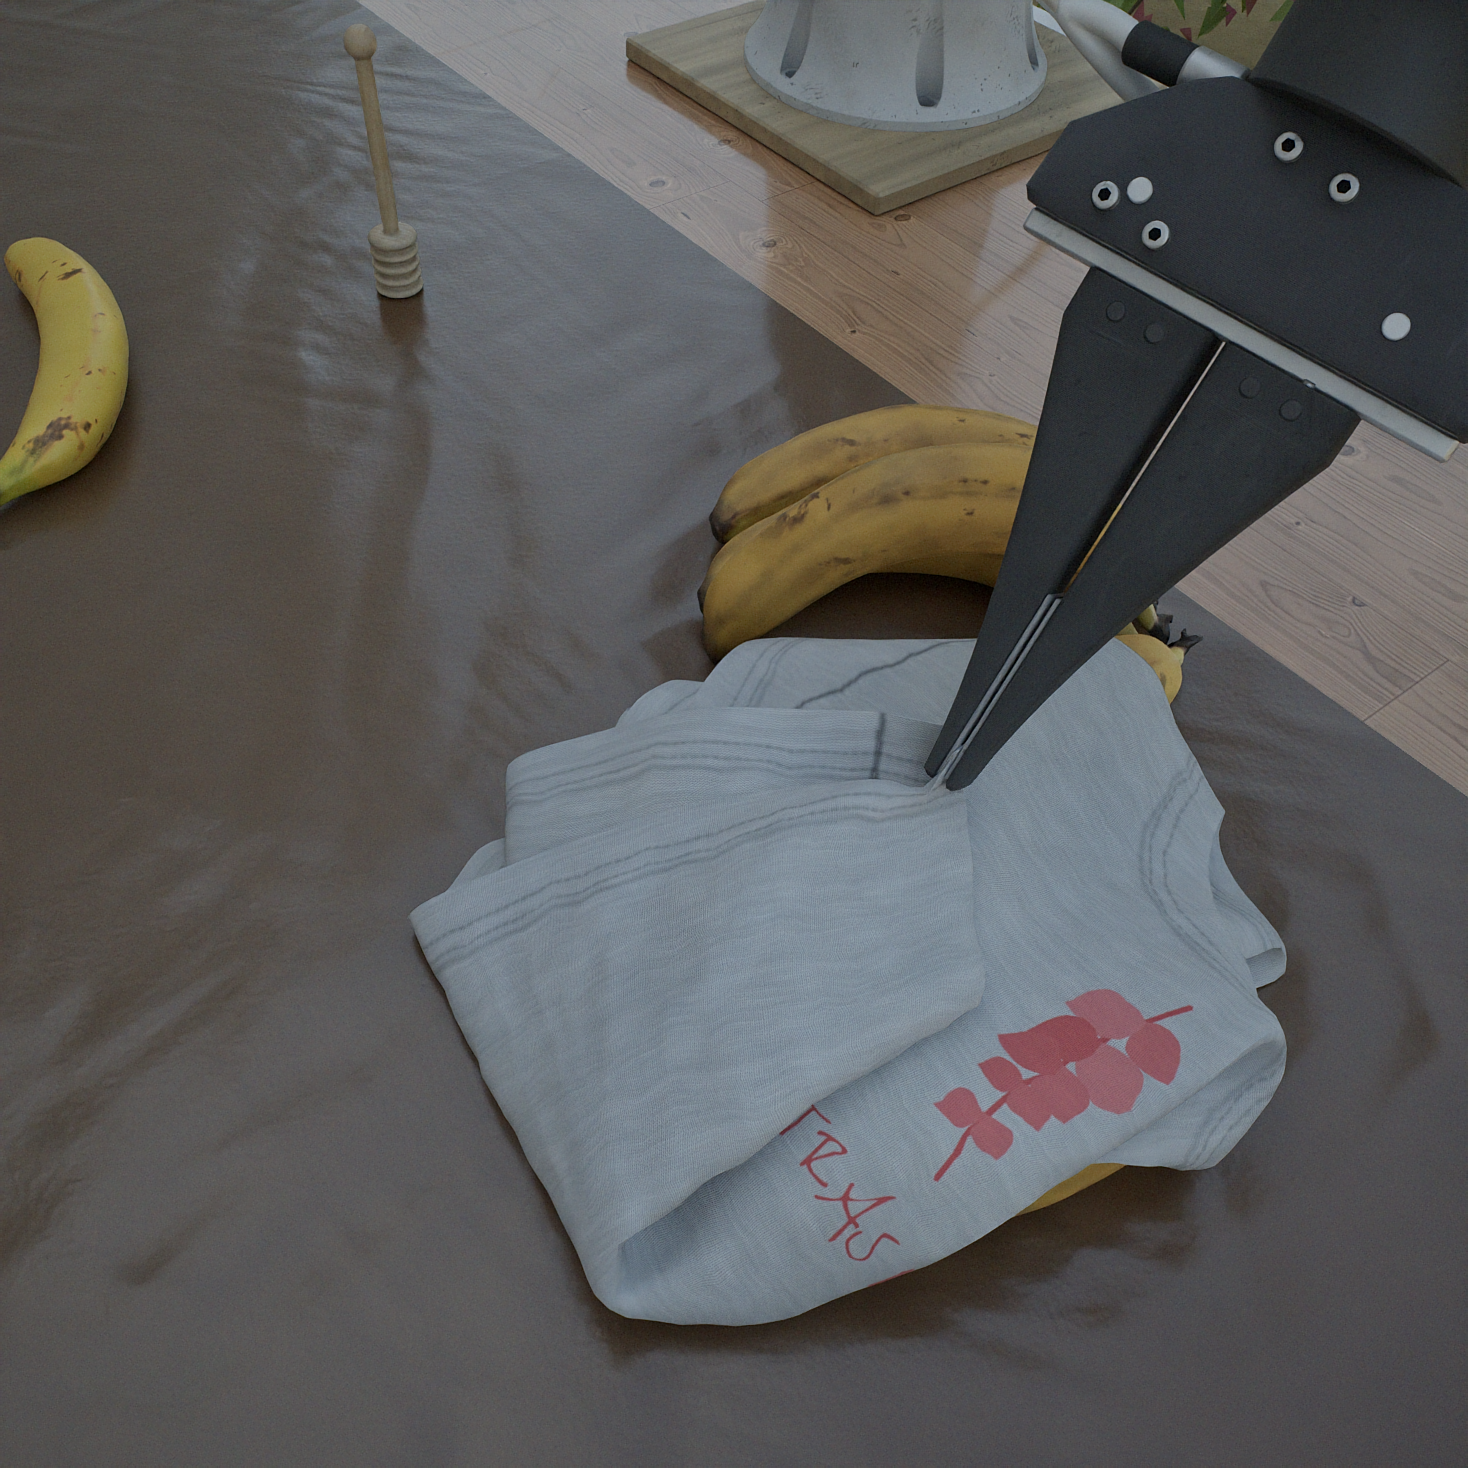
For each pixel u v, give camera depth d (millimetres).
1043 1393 341
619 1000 357
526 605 511
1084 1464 331
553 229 679
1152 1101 344
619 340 621
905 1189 332
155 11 819
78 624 497
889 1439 333
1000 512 455
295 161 713
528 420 582
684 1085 334
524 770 424
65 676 481
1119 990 366
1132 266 344
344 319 624
